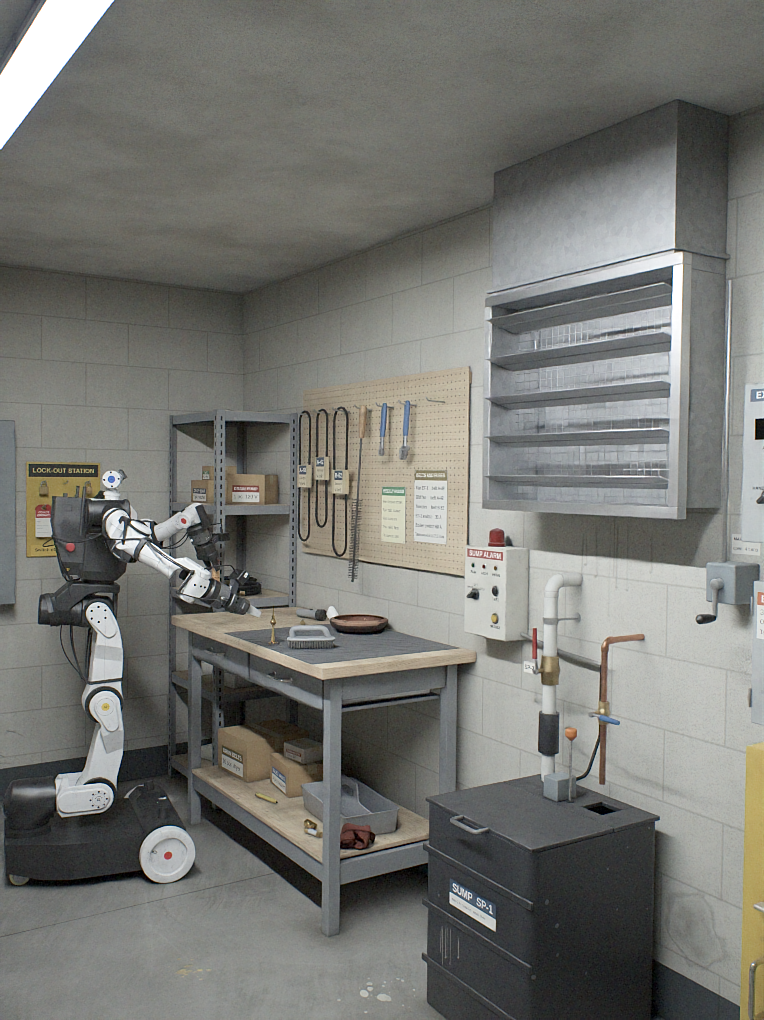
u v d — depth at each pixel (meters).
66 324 4.561
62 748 4.618
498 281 2.999
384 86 2.359
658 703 2.739
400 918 3.335
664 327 2.582
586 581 2.973
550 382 3.094
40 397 4.508
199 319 4.916
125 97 2.446
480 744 3.417
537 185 2.846
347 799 3.594
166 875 3.594
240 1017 2.715
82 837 3.589
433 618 3.648
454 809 2.691
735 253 2.511
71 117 2.588
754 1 1.920
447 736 3.429
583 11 1.969
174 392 4.858
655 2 1.929
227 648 3.848
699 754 2.621
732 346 2.521
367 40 2.111
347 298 4.157
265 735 4.102
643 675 2.785
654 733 2.752
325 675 3.096
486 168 2.974
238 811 3.802
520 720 3.236
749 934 1.757
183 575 3.312
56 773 4.606
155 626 4.846
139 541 3.263
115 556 3.294
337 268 4.226
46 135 2.728
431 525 3.619
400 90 2.382
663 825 2.728
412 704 3.771
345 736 4.204
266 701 4.856
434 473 3.600
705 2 1.927
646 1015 2.657
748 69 2.238
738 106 2.459
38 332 4.494
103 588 3.688
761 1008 1.737
